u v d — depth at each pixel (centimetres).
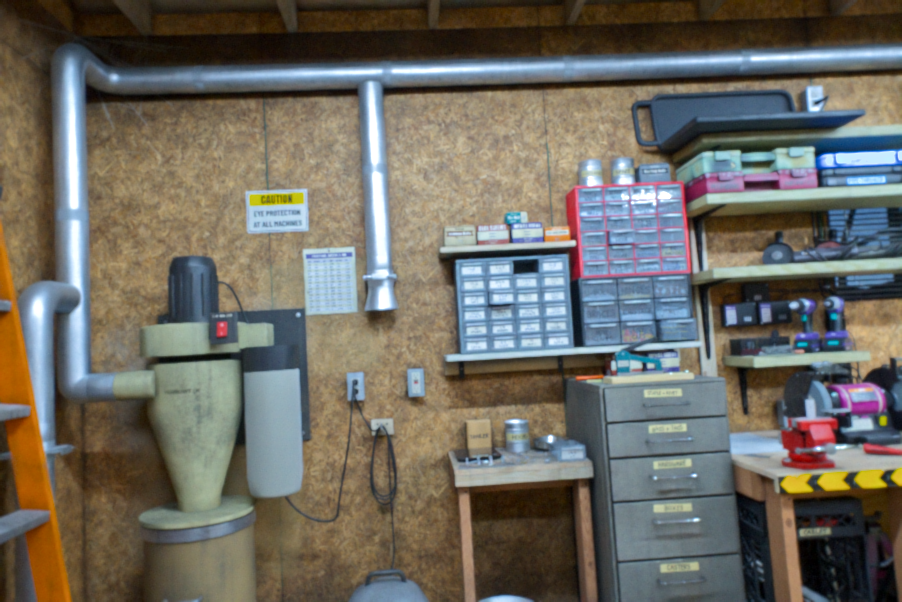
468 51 285.4
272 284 273.0
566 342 262.3
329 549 266.7
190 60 277.7
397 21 284.5
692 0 298.2
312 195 276.8
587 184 271.4
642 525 219.5
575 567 272.2
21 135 231.9
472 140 282.7
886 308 287.3
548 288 266.3
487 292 261.8
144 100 275.3
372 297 263.1
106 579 260.8
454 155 281.7
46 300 208.3
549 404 276.5
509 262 269.2
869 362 285.1
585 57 276.0
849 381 283.4
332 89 280.6
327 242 275.7
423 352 274.8
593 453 235.5
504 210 281.3
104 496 263.0
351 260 275.3
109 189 271.8
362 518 268.4
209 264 245.2
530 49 287.2
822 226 289.4
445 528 270.1
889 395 247.4
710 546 220.4
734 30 293.5
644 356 263.8
